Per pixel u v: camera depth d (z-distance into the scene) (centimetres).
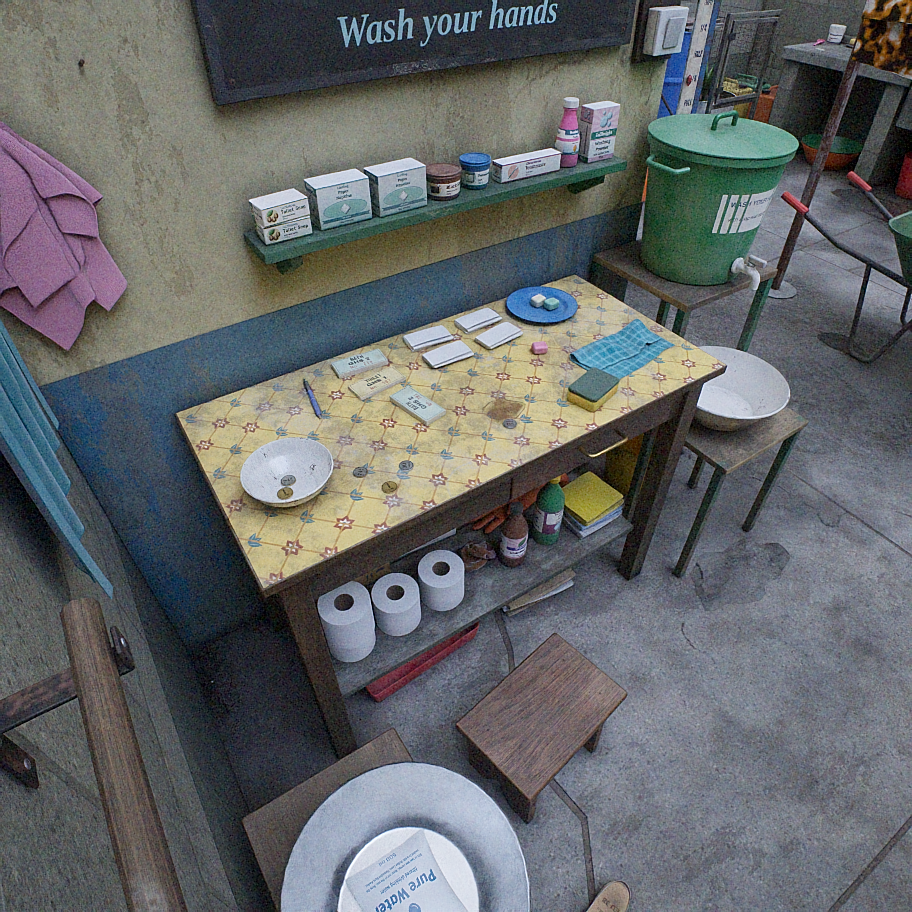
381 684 159.1
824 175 432.4
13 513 60.8
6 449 54.7
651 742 147.5
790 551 188.7
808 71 423.5
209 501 139.4
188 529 140.8
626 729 149.9
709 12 318.3
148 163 93.9
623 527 168.3
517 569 158.6
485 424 116.9
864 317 289.4
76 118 85.3
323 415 119.4
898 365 260.5
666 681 158.8
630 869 127.9
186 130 94.1
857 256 247.1
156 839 27.4
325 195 104.4
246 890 89.7
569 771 142.9
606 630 170.0
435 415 117.1
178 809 72.9
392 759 104.4
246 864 100.4
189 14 85.4
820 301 300.3
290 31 91.6
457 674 161.2
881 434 228.0
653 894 124.4
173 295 108.2
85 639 34.5
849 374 255.8
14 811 33.9
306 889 85.4
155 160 94.2
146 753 70.5
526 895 81.8
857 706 152.5
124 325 106.5
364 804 94.0
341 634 127.6
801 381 252.3
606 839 132.2
